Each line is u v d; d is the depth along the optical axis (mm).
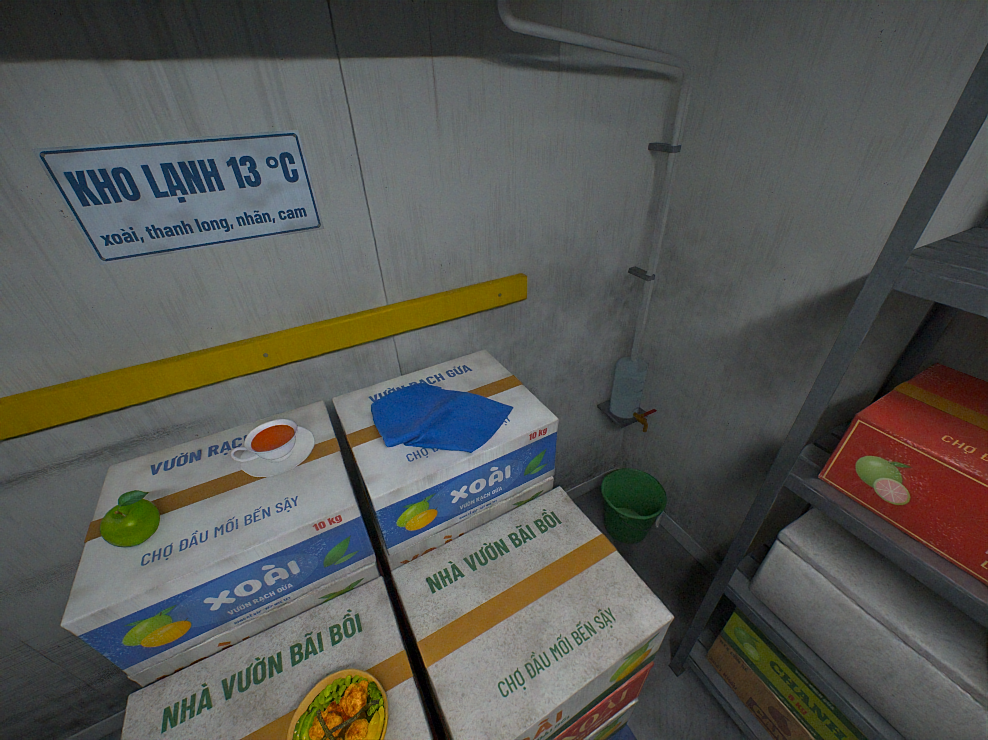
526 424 965
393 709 695
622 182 1308
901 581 895
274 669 747
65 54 661
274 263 951
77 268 794
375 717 636
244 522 769
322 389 1166
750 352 1345
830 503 830
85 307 829
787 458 880
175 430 1030
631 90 1165
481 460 911
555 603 827
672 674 1509
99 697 1327
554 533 954
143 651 729
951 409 778
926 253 673
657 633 804
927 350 948
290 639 787
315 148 880
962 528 690
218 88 764
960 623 825
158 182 786
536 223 1232
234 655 768
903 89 868
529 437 956
